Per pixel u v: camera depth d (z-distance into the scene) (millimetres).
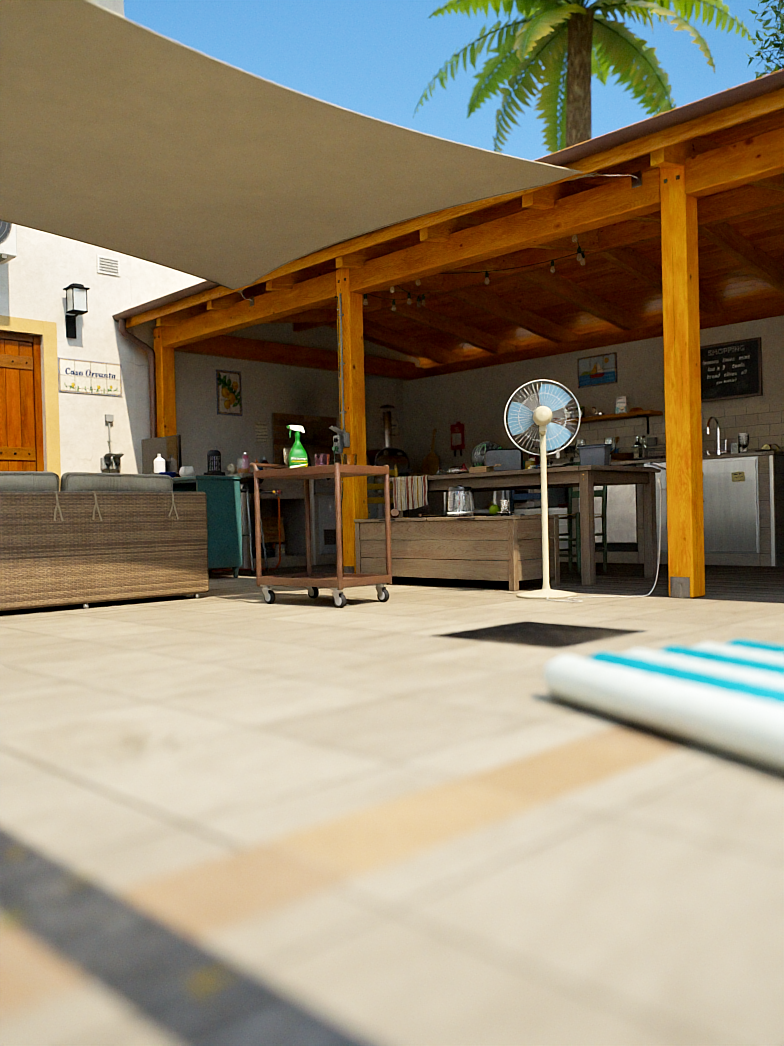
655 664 2074
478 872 1176
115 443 8325
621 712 1944
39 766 1746
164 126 4333
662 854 1222
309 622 4062
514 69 12594
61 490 5065
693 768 1624
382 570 6220
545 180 4936
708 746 1721
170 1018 846
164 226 5736
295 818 1406
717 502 7423
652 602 4573
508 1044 793
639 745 1792
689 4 12260
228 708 2243
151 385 8395
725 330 8045
